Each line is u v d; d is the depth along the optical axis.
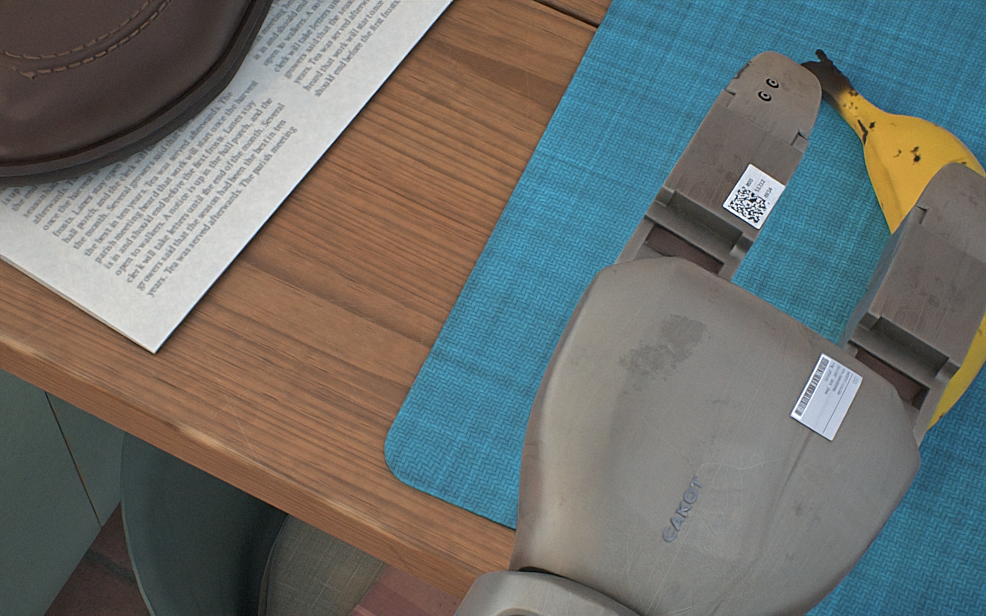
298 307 0.616
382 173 0.639
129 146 0.627
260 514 1.527
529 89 0.655
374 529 0.585
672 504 0.432
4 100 0.603
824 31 0.667
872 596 0.574
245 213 0.627
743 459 0.439
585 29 0.667
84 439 1.429
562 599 0.415
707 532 0.431
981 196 0.519
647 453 0.435
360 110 0.648
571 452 0.435
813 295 0.620
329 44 0.657
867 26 0.668
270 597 1.456
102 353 0.607
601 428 0.436
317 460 0.592
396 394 0.602
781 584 0.432
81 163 0.619
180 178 0.632
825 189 0.638
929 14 0.671
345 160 0.641
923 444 0.597
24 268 0.615
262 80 0.650
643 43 0.663
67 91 0.608
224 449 0.594
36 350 0.607
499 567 0.577
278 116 0.644
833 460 0.443
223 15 0.635
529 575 0.422
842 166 0.642
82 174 0.623
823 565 0.437
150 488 1.322
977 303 0.482
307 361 0.607
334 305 0.616
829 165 0.642
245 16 0.650
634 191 0.636
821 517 0.438
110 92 0.613
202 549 1.414
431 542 0.580
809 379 0.449
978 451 0.596
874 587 0.575
